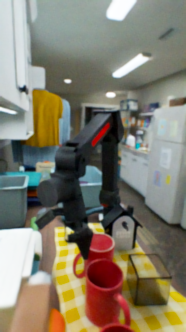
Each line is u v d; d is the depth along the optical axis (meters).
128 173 4.272
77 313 0.399
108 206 0.756
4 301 0.274
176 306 0.423
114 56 2.835
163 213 2.770
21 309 0.138
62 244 0.623
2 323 0.281
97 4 1.620
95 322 0.372
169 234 2.456
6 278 0.314
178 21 1.833
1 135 1.086
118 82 4.551
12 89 0.575
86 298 0.382
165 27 1.953
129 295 0.446
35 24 1.992
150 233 2.454
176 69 3.356
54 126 1.737
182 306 0.424
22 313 0.135
